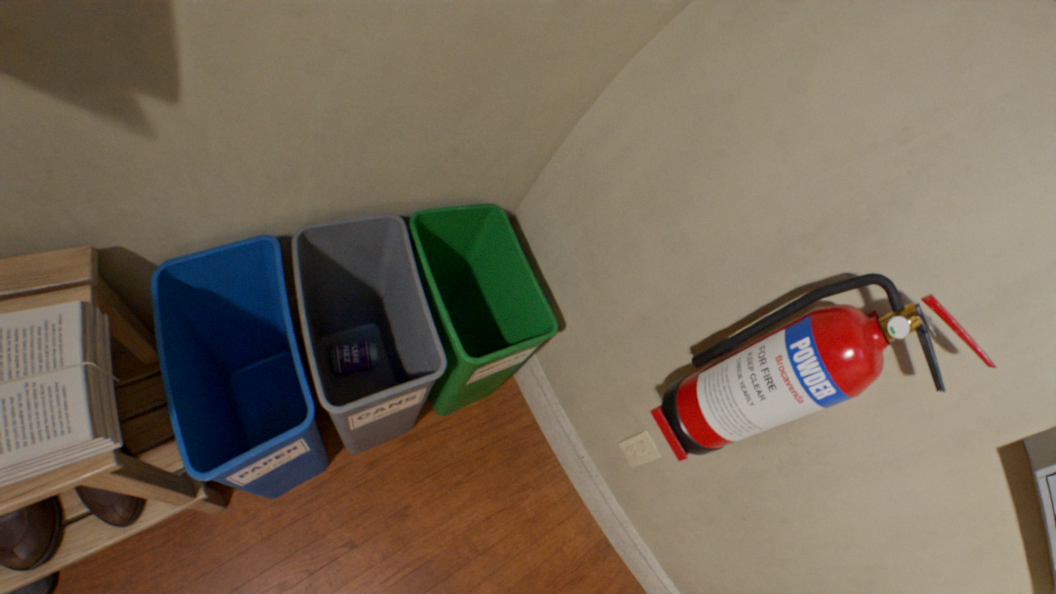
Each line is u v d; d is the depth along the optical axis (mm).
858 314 436
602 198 663
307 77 164
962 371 489
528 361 924
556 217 734
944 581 607
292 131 201
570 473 1004
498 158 585
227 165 141
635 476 887
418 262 536
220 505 244
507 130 532
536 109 527
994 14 290
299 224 328
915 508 589
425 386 505
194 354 189
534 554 844
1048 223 372
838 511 660
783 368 450
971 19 308
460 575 672
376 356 631
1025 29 280
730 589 883
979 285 442
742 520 775
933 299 392
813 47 416
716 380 513
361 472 568
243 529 286
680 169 574
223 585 207
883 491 606
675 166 576
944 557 592
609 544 1033
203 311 204
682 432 552
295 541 383
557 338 855
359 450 554
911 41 359
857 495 631
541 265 803
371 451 603
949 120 384
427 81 322
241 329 307
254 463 234
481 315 833
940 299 473
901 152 428
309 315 452
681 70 507
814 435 631
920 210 445
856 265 510
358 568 485
